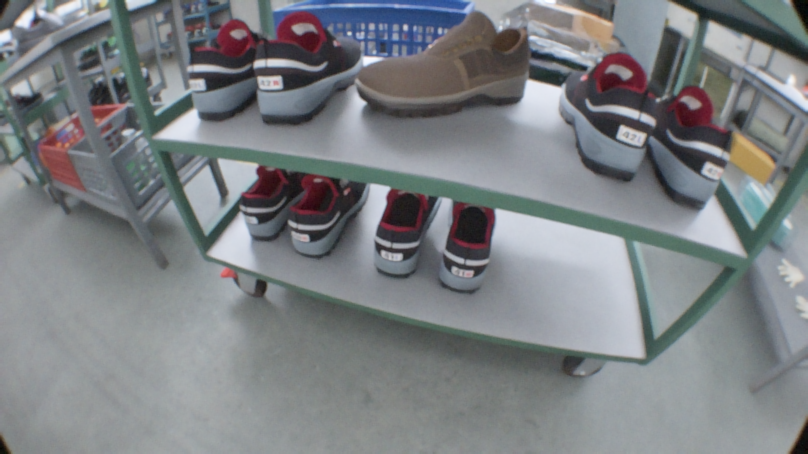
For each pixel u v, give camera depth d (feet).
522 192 1.118
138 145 2.809
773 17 0.350
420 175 1.180
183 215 1.887
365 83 1.409
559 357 2.296
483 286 2.021
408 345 2.408
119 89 4.742
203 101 1.396
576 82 1.491
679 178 1.069
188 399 1.923
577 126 1.370
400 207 2.408
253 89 1.611
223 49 1.526
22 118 2.133
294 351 2.327
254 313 2.541
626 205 1.094
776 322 2.139
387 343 2.417
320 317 2.558
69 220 3.257
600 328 1.767
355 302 1.926
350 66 1.717
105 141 2.739
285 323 2.497
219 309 2.537
